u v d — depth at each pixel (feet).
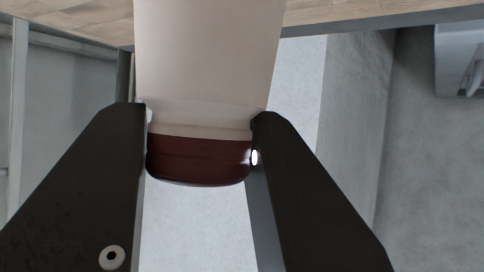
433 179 2.526
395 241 2.687
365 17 0.715
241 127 0.331
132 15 0.849
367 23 0.778
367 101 1.945
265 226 0.315
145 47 0.297
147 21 0.291
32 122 2.282
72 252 0.232
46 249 0.230
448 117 2.466
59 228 0.241
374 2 0.631
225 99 0.291
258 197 0.342
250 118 0.347
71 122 2.468
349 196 1.807
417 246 2.593
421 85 2.571
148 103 0.321
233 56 0.286
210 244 1.501
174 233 1.641
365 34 1.701
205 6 0.271
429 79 2.538
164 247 1.686
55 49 2.414
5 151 2.162
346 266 0.275
